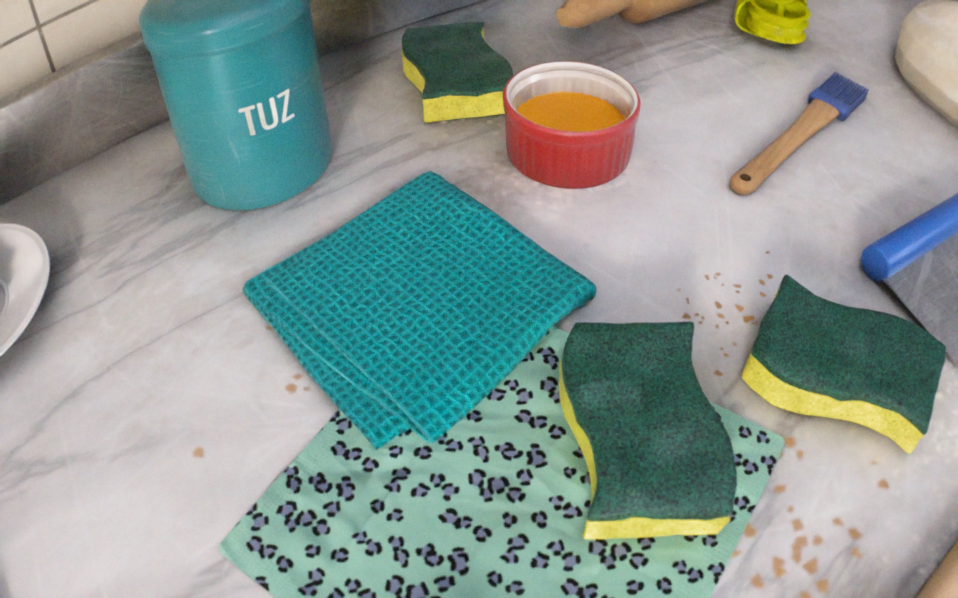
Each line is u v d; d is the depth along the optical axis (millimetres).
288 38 407
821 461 351
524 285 415
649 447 329
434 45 560
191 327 411
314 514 335
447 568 319
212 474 349
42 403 373
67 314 418
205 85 398
